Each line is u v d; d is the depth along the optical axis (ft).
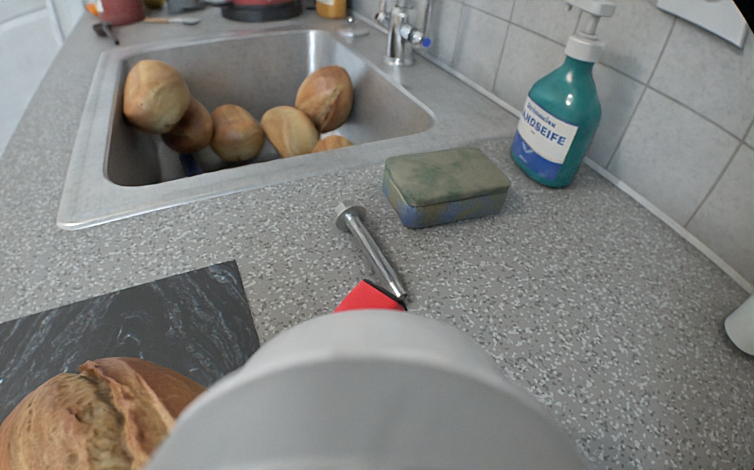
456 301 0.864
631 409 0.689
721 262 0.982
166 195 1.073
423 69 1.897
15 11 4.092
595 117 1.031
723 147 0.905
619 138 1.197
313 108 2.110
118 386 0.434
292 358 0.173
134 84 1.604
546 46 1.352
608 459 0.622
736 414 0.670
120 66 1.861
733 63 0.806
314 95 2.058
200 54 2.172
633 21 1.029
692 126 0.970
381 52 2.060
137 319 0.784
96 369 0.460
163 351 0.736
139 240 0.956
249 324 0.792
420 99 1.626
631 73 1.092
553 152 1.122
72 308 0.792
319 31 2.333
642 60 1.046
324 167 1.206
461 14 1.715
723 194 0.938
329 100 2.070
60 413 0.393
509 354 0.772
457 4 1.718
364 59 1.976
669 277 0.947
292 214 1.055
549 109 1.084
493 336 0.802
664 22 0.945
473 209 1.049
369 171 1.225
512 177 1.240
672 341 0.803
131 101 1.512
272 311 0.822
